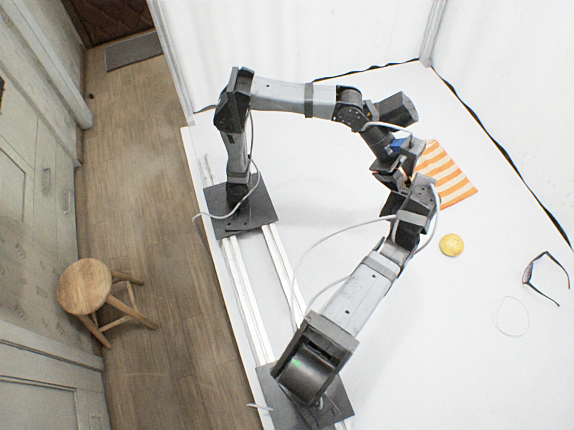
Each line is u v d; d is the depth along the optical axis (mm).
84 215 2098
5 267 1185
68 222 1890
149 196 2154
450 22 1284
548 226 1106
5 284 1155
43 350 1234
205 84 1303
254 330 930
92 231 2043
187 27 1086
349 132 1306
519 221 1117
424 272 1041
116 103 2576
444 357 921
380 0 1222
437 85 1435
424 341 944
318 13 1197
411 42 1430
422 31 1406
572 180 1004
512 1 997
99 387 1566
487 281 1021
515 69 1079
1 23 1656
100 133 2429
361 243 1091
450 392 875
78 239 2018
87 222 2074
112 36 2957
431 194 649
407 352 931
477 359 913
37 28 1858
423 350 932
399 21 1332
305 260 1067
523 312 971
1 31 1633
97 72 2779
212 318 1791
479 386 879
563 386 865
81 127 2441
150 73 2734
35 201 1584
